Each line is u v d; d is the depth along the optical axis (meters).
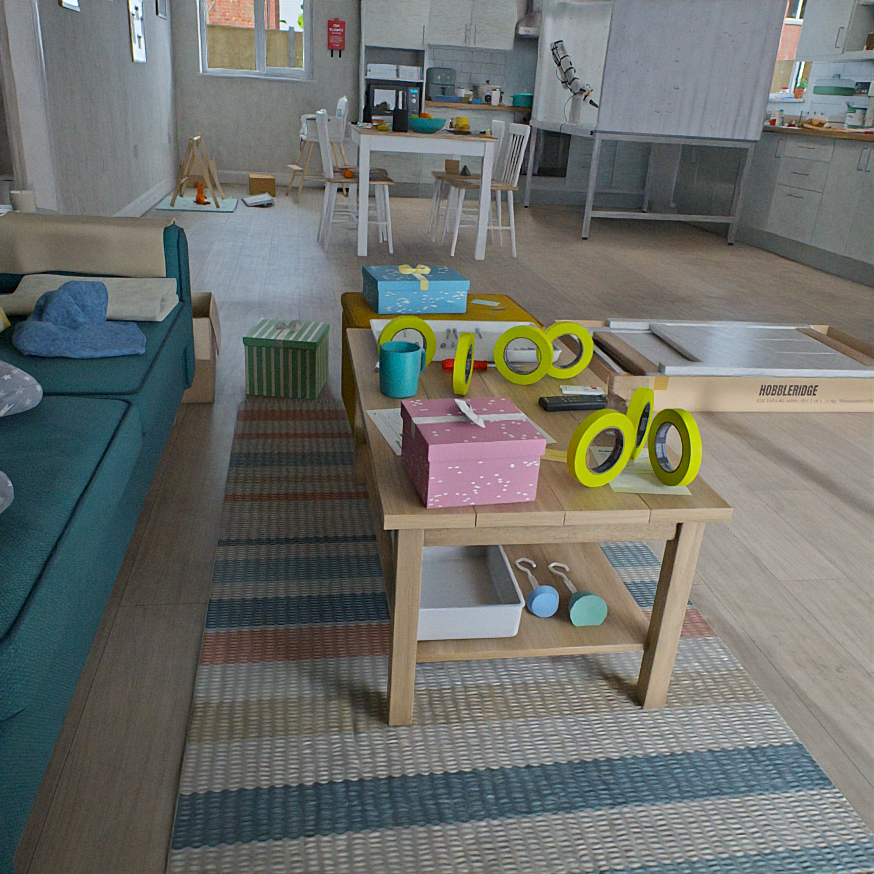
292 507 2.008
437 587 1.493
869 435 2.736
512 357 1.840
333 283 4.359
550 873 1.100
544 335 1.660
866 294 4.994
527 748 1.309
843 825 1.206
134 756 1.250
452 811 1.185
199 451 2.287
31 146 3.839
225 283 4.202
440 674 1.463
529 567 1.585
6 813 0.904
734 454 2.510
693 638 1.611
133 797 1.179
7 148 5.943
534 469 1.188
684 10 5.715
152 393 1.614
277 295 4.033
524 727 1.353
